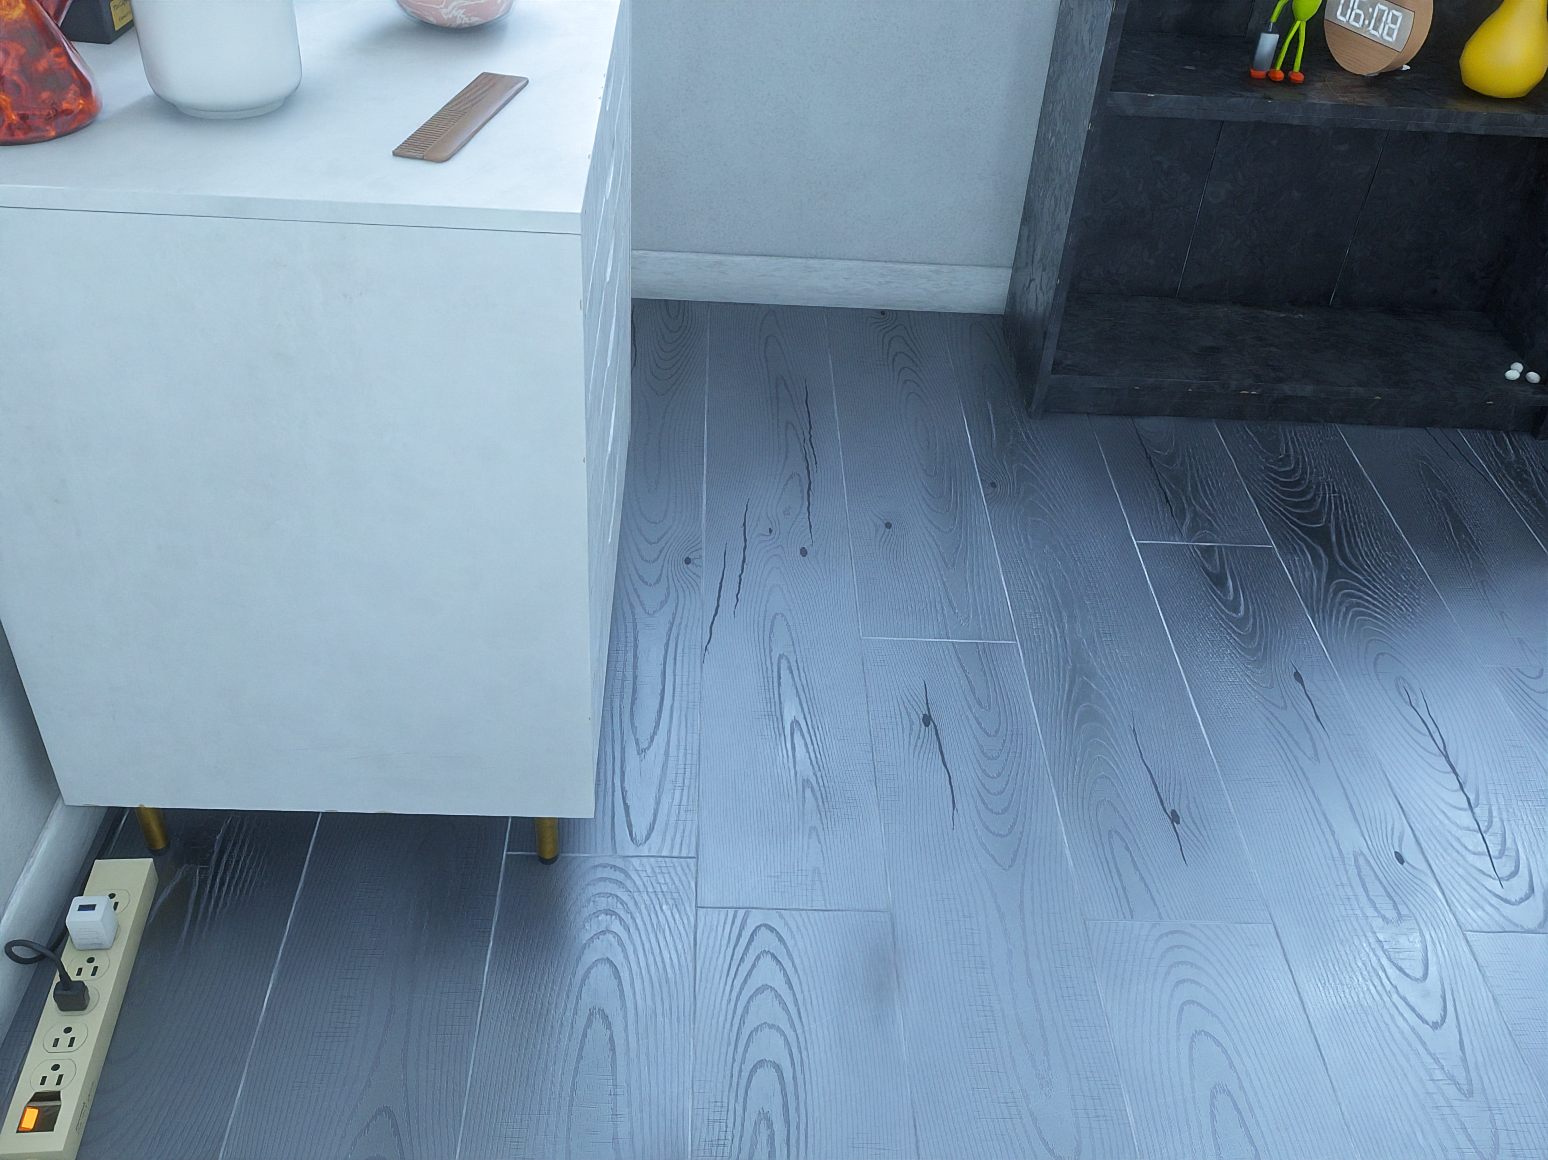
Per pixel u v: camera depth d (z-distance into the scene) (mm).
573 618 1201
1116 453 2109
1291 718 1684
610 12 1311
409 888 1413
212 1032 1276
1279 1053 1327
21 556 1147
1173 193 2236
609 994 1332
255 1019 1289
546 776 1316
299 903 1390
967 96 2200
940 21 2130
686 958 1369
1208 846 1521
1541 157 2213
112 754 1286
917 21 2129
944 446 2094
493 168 1027
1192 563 1909
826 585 1825
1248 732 1661
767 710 1640
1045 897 1453
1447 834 1555
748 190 2286
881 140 2240
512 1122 1226
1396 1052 1336
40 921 1322
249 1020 1287
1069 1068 1301
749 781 1552
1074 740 1633
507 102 1122
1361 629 1823
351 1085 1244
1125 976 1384
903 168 2269
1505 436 2215
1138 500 2017
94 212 971
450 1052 1275
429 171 1016
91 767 1295
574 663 1232
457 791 1325
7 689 1258
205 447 1088
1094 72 1869
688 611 1768
